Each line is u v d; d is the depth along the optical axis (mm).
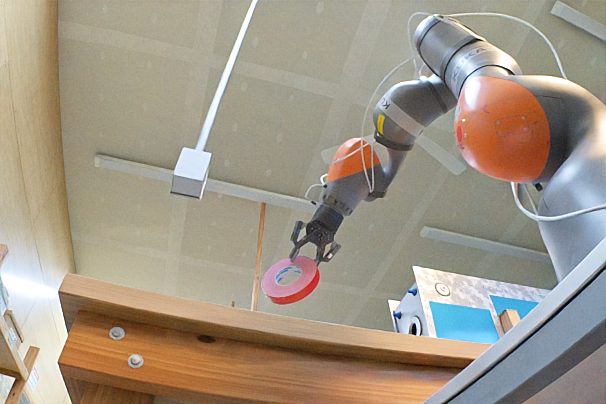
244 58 3200
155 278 4947
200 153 937
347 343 594
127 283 5027
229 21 3008
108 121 3557
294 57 3194
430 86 946
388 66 3228
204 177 889
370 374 596
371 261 4706
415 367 625
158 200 4147
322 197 1071
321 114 3519
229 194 3962
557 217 409
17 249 3169
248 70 3263
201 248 4590
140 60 3197
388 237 4457
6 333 2273
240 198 4122
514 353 309
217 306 583
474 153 581
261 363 564
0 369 2634
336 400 549
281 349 591
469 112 582
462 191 4040
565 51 3061
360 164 1046
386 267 4771
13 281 3178
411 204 4155
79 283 543
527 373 289
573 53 3066
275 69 3260
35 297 3718
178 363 529
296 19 2998
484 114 555
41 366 4106
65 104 3437
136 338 538
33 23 2597
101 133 3636
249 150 3759
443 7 2903
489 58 697
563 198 420
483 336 1047
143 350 528
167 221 4332
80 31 3018
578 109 511
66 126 3582
